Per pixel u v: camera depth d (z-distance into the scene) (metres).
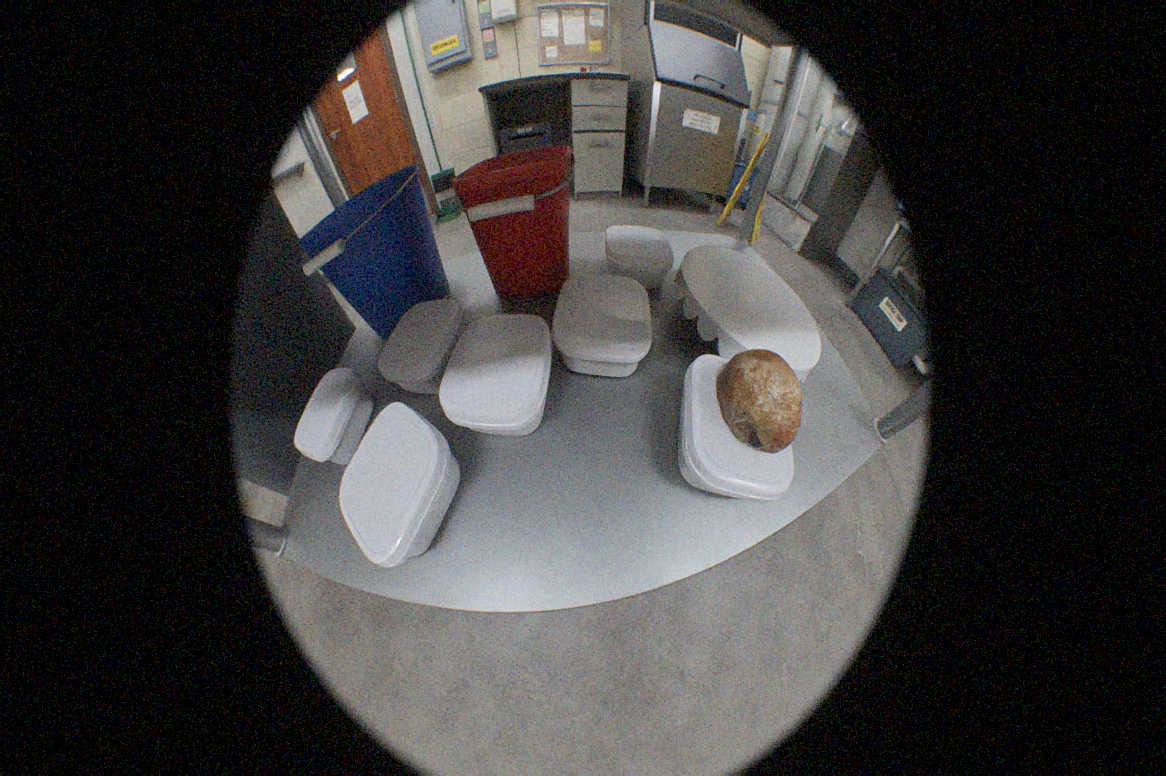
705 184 1.213
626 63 0.971
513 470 0.254
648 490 0.237
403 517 0.162
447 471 0.204
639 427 0.277
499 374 0.240
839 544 0.323
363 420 0.275
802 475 0.221
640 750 0.201
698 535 0.207
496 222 0.305
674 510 0.223
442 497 0.209
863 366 0.619
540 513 0.229
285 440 0.244
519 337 0.268
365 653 0.252
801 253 1.155
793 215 1.110
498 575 0.195
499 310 0.409
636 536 0.213
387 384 0.330
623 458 0.258
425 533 0.190
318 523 0.195
